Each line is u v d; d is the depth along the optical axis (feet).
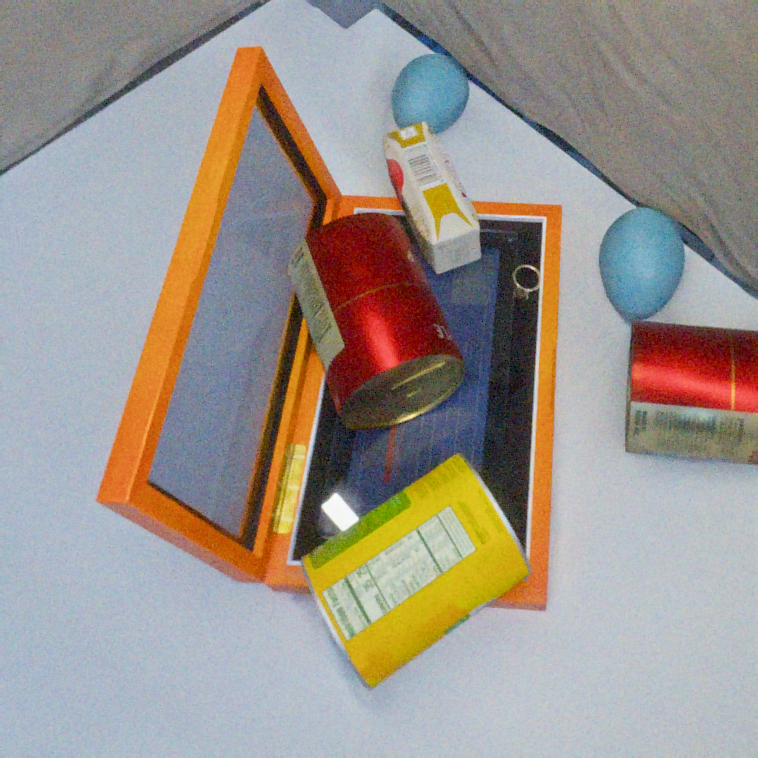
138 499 1.370
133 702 1.731
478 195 2.366
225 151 1.703
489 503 1.605
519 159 2.428
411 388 1.854
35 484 1.969
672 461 1.966
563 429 2.011
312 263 1.904
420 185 2.104
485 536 1.585
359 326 1.791
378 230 1.939
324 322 1.840
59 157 2.467
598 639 1.774
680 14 1.794
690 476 1.947
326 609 1.523
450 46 2.619
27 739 1.701
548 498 1.851
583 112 2.290
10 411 2.063
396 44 2.673
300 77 2.609
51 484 1.968
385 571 1.551
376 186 2.389
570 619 1.795
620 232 2.085
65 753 1.687
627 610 1.802
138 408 1.426
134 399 1.436
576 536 1.883
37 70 2.358
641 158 2.205
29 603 1.834
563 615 1.800
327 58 2.648
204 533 1.557
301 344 2.018
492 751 1.674
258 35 2.706
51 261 2.283
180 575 1.858
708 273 2.222
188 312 1.532
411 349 1.758
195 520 1.529
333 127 2.503
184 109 2.552
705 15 1.757
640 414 1.794
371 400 1.819
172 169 2.435
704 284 2.205
